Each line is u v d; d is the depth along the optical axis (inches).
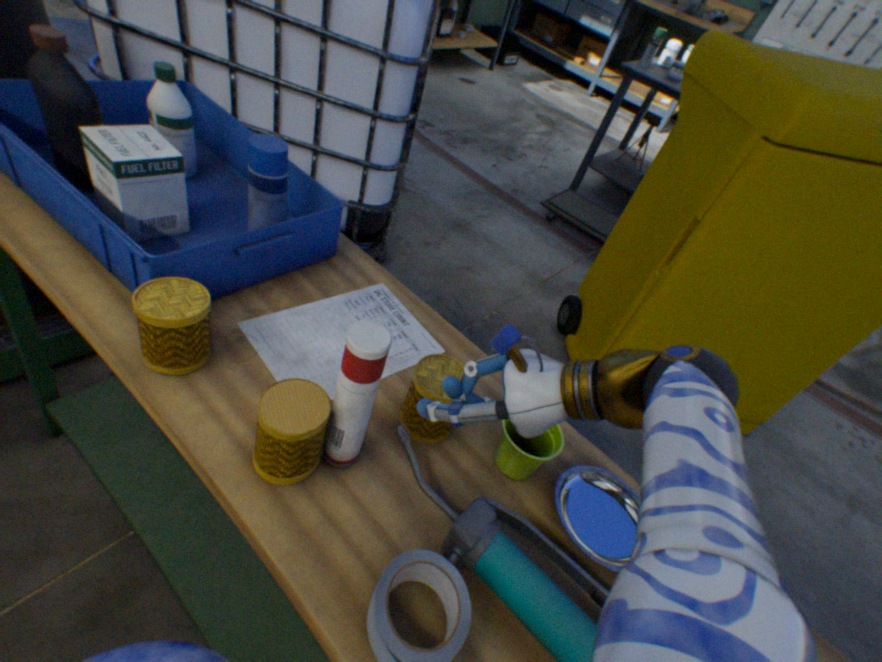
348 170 89.50
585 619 24.13
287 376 31.95
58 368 69.63
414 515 27.66
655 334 78.68
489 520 25.92
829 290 74.17
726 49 71.35
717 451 13.67
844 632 73.48
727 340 79.90
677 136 78.22
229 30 76.62
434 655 21.88
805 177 63.05
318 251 39.93
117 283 33.95
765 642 9.52
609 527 29.87
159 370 29.75
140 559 56.44
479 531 25.35
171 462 57.61
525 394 19.81
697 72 76.09
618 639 9.74
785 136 59.80
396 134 86.54
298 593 23.78
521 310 105.29
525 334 99.93
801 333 79.32
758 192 63.94
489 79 211.28
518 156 163.42
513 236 126.59
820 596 76.22
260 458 26.24
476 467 30.85
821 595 76.38
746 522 11.78
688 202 72.48
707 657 9.17
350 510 26.94
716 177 68.29
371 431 30.67
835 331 79.22
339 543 25.66
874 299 75.48
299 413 25.17
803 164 62.00
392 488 28.41
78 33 136.50
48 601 52.76
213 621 48.66
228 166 46.70
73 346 68.63
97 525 57.82
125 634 52.13
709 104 72.93
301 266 39.47
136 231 36.33
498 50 215.64
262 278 37.03
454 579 24.12
